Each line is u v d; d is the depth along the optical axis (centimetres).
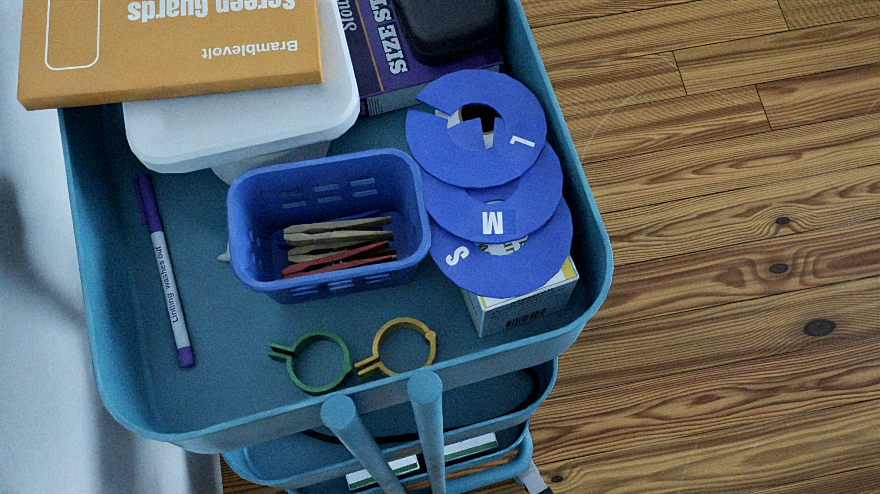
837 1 147.0
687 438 121.4
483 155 53.0
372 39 61.1
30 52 52.0
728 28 145.4
